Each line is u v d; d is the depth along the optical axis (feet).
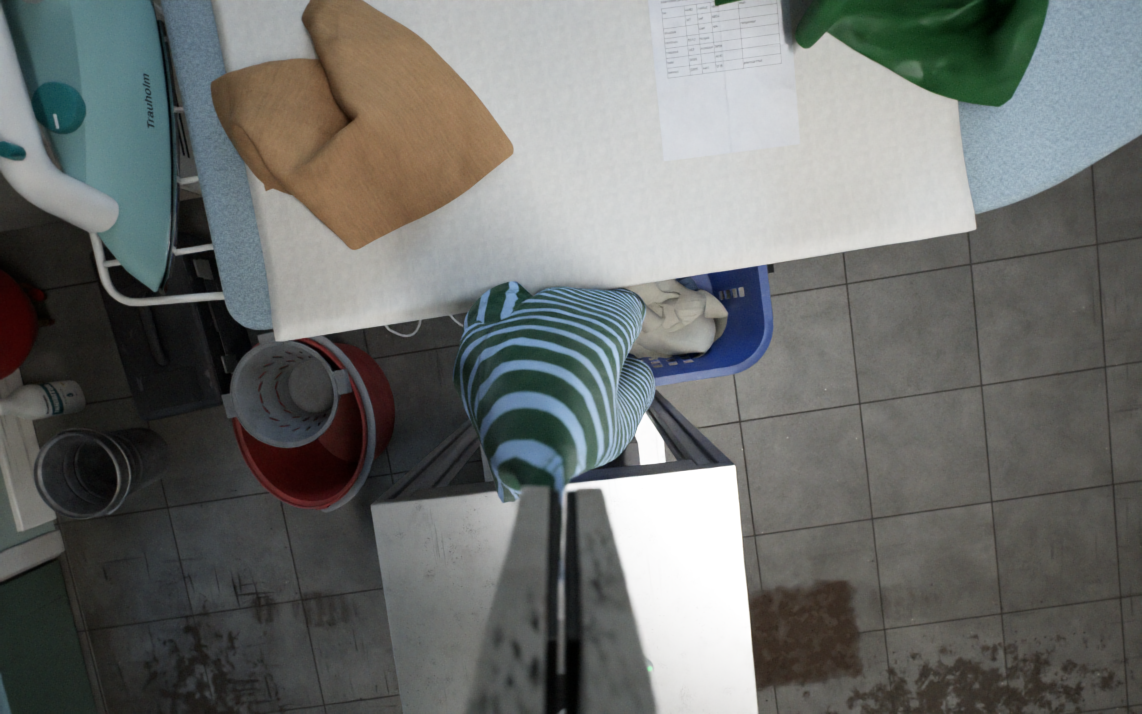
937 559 4.810
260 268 1.810
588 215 1.766
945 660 4.898
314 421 4.134
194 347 4.171
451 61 1.731
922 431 4.704
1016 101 1.710
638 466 2.296
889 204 1.727
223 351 4.339
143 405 4.223
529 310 0.999
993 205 1.750
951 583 4.828
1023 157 1.725
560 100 1.735
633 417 1.193
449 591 2.210
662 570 2.183
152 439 4.725
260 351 3.822
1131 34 1.684
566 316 0.927
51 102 1.568
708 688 2.227
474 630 2.224
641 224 1.760
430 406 4.774
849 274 4.590
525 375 0.621
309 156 1.626
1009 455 4.708
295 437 3.931
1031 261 4.548
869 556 4.820
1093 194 4.486
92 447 4.631
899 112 1.715
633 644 0.249
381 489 4.856
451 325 4.702
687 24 1.704
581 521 0.320
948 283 4.579
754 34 1.703
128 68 1.663
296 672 5.042
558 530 0.316
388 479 4.846
